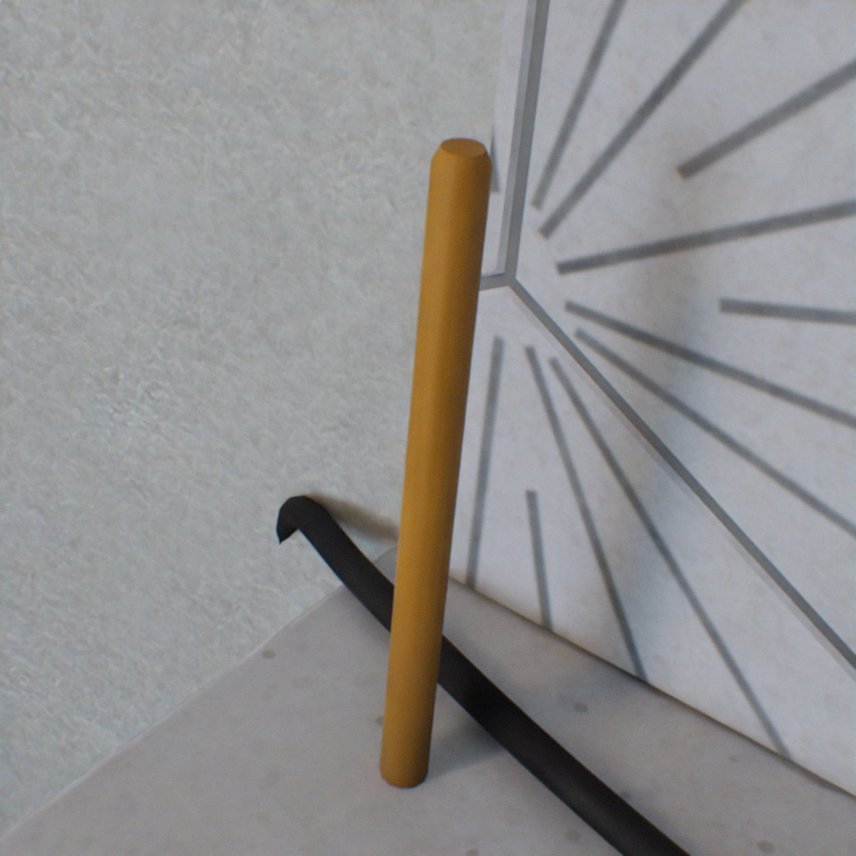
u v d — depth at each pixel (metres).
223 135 0.299
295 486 0.327
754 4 0.218
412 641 0.239
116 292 0.338
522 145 0.252
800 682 0.259
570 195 0.249
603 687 0.280
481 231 0.204
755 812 0.258
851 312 0.227
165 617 0.377
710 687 0.272
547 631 0.292
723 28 0.222
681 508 0.260
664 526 0.264
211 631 0.367
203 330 0.325
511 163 0.254
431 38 0.260
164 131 0.308
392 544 0.316
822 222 0.224
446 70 0.260
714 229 0.235
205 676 0.376
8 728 0.446
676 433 0.254
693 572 0.264
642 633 0.277
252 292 0.311
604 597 0.279
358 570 0.293
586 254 0.251
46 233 0.345
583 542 0.277
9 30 0.325
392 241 0.283
